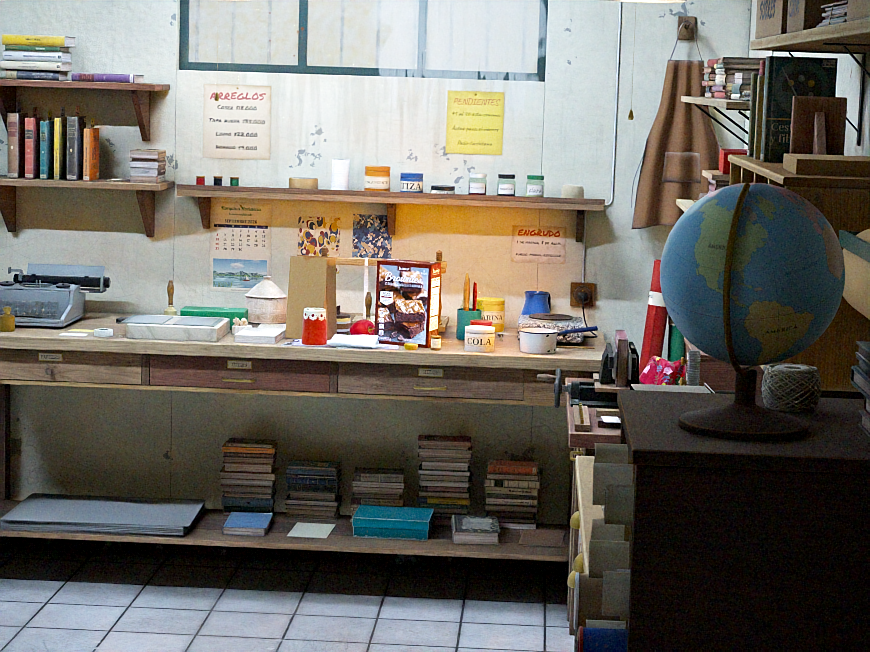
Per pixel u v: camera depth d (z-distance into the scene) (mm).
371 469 6878
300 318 6427
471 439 6986
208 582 6727
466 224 6882
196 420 7033
